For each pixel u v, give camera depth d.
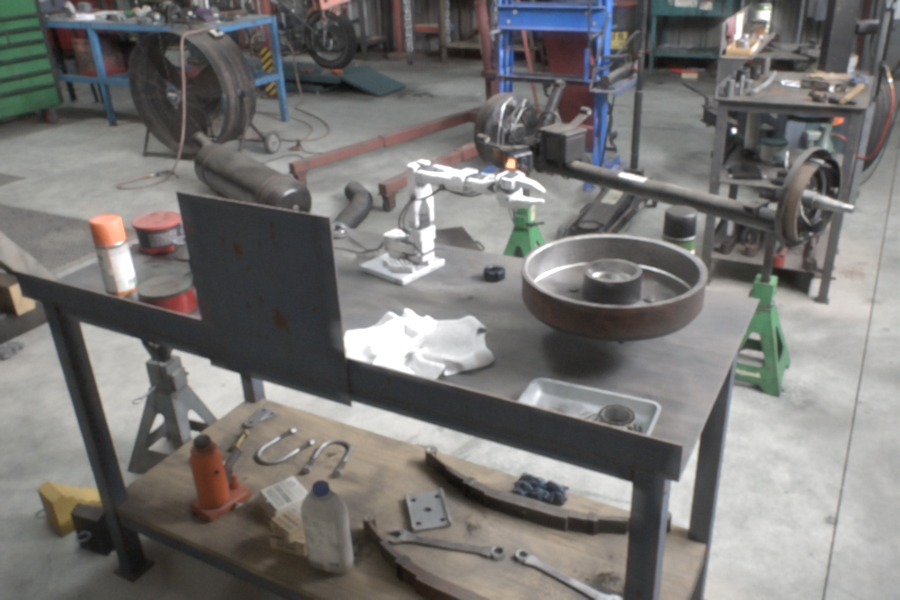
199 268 1.464
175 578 2.170
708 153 5.620
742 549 2.184
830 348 3.135
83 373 1.913
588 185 5.026
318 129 6.706
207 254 1.438
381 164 5.692
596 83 4.959
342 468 2.172
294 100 7.815
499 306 1.665
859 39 7.687
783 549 2.178
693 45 8.173
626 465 1.178
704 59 8.470
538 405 1.323
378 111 7.232
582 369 1.426
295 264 1.339
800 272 3.780
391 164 5.682
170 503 2.085
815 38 7.895
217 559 1.929
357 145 5.475
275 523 1.906
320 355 1.401
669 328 1.320
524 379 1.403
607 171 3.200
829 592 2.038
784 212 2.531
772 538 2.217
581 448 1.206
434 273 1.830
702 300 1.373
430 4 9.760
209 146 5.189
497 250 4.170
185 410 2.526
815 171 2.637
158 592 2.127
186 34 5.507
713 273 3.808
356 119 6.982
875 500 2.340
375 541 1.914
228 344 1.514
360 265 1.849
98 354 3.324
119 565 2.222
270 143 6.013
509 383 1.393
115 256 1.687
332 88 8.168
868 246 4.027
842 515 2.289
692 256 1.460
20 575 2.202
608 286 1.393
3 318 3.413
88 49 6.945
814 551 2.167
